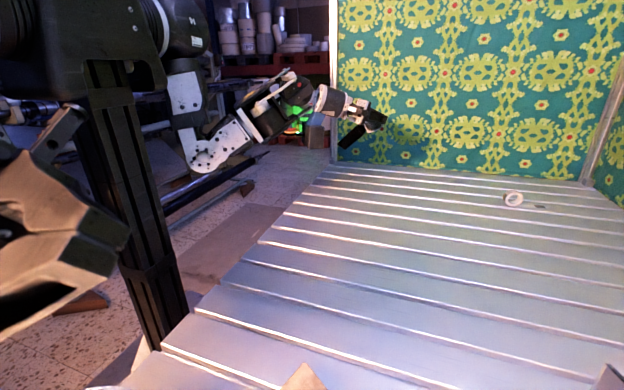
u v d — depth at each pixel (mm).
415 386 290
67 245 86
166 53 459
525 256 479
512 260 470
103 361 1160
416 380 301
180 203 1799
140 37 372
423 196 706
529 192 720
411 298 404
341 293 412
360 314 376
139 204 431
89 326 1322
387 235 549
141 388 295
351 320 382
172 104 477
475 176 821
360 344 336
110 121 377
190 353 330
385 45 804
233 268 469
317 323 365
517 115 760
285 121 560
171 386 296
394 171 879
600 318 361
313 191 751
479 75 756
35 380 1095
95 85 362
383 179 817
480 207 645
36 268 82
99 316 1374
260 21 3916
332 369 309
